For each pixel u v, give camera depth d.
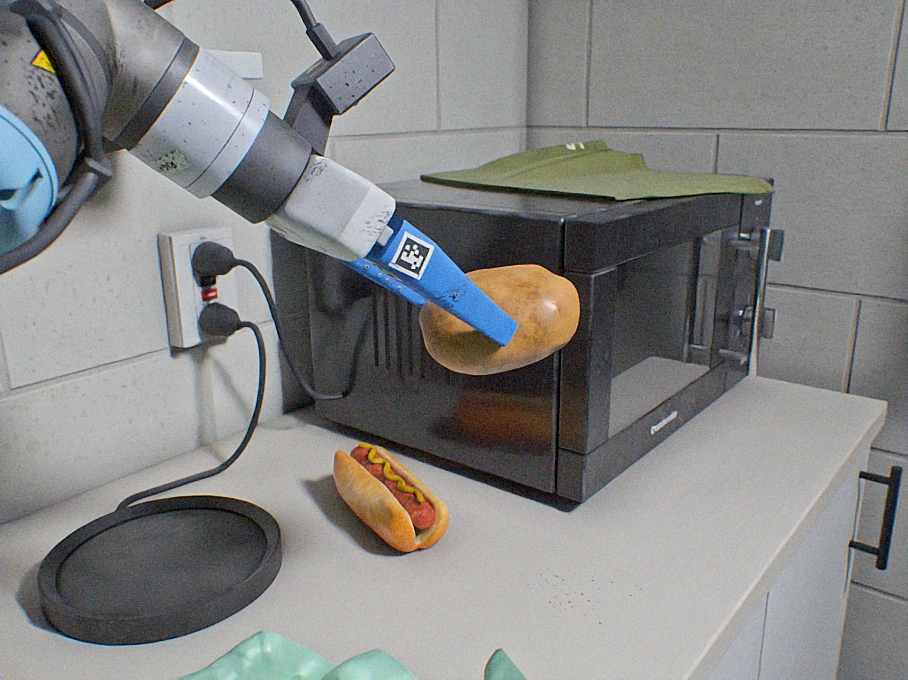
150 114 0.366
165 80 0.364
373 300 0.822
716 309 0.904
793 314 1.084
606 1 1.145
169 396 0.840
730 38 1.052
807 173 1.032
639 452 0.799
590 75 1.186
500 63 1.193
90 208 0.740
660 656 0.543
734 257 0.922
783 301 1.088
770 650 0.753
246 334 0.906
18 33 0.302
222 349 0.883
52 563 0.624
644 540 0.685
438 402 0.799
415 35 1.039
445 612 0.591
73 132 0.311
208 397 0.880
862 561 1.104
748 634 0.676
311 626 0.577
